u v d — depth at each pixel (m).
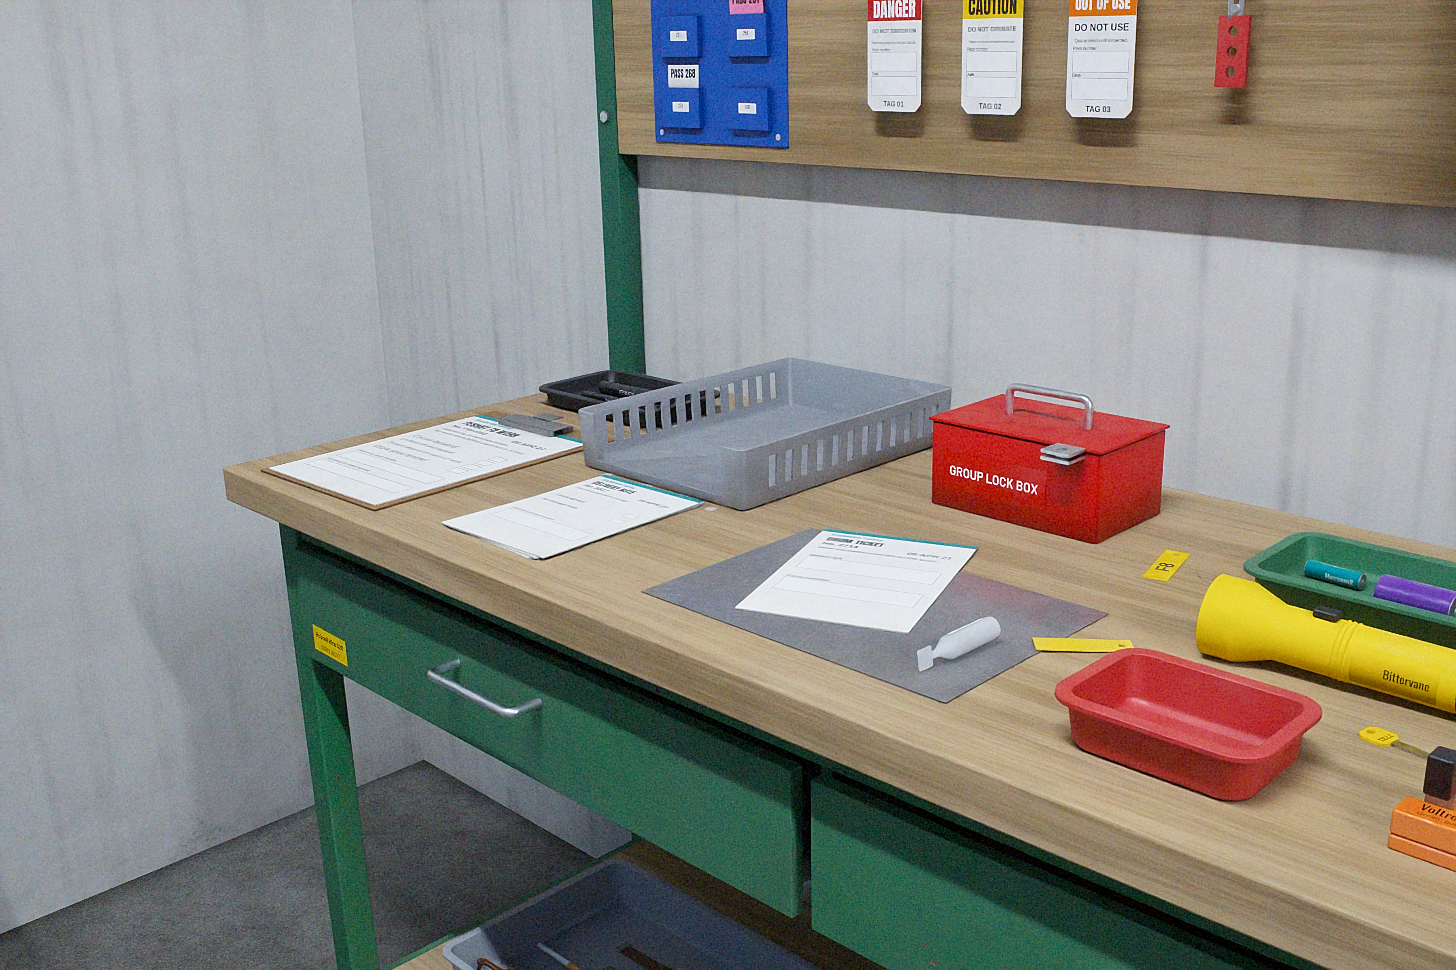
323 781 1.725
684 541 1.354
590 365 2.187
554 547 1.333
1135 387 1.536
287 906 2.367
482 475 1.564
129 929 2.309
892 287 1.739
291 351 2.473
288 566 1.657
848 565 1.274
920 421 1.679
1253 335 1.427
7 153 2.080
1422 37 1.215
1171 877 0.837
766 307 1.896
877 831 1.048
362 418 2.599
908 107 1.588
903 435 1.591
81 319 2.206
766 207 1.855
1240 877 0.803
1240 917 0.809
